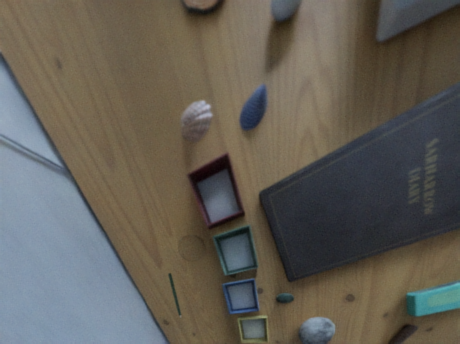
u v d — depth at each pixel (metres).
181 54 0.217
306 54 0.201
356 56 0.196
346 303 0.364
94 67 0.237
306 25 0.190
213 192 0.292
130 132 0.270
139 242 0.371
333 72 0.204
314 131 0.234
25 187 0.264
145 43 0.218
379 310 0.360
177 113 0.248
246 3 0.189
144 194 0.316
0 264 0.223
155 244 0.367
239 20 0.196
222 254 0.350
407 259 0.299
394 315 0.360
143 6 0.202
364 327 0.389
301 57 0.203
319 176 0.249
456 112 0.197
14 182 0.252
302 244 0.304
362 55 0.195
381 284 0.330
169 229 0.344
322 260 0.313
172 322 0.491
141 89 0.241
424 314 0.326
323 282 0.348
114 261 0.409
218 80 0.224
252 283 0.375
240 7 0.191
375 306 0.356
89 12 0.212
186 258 0.372
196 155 0.271
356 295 0.351
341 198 0.259
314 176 0.250
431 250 0.285
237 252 0.341
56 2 0.212
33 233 0.263
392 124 0.211
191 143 0.264
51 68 0.245
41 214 0.278
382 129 0.214
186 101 0.240
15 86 0.273
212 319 0.457
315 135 0.236
